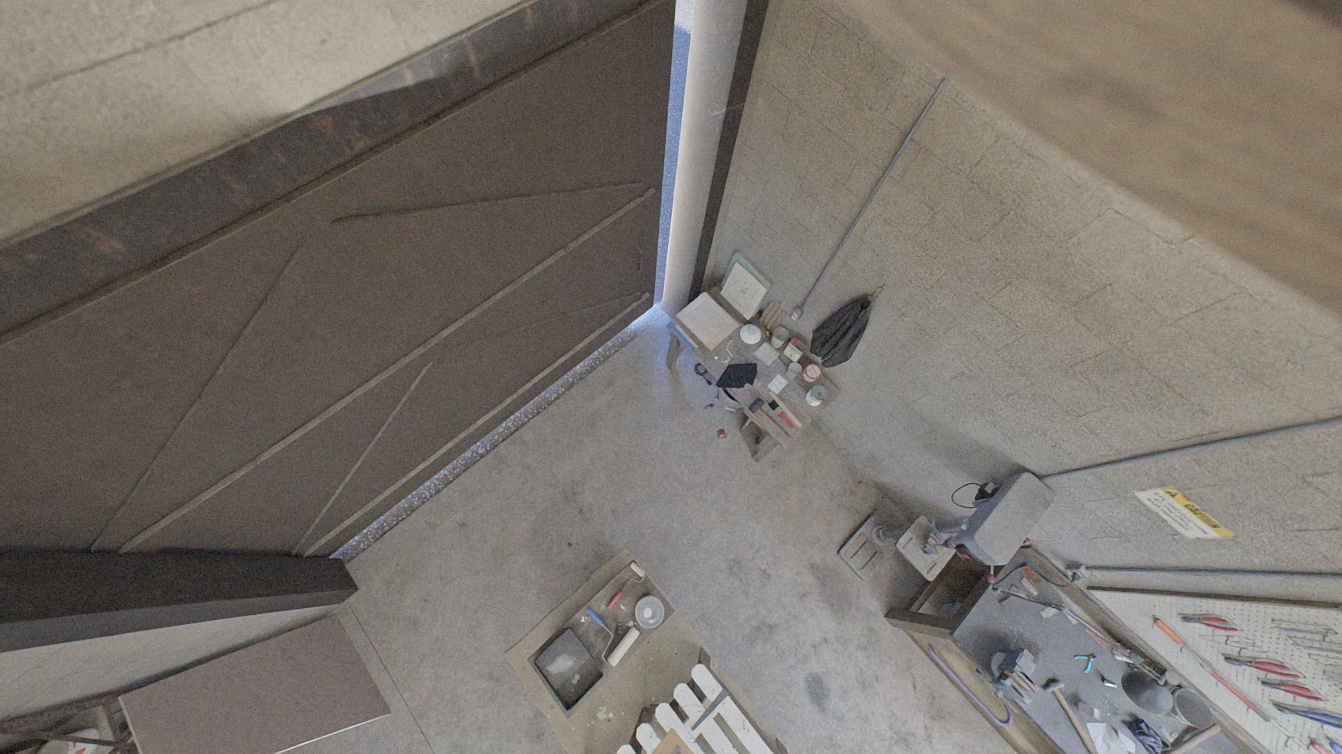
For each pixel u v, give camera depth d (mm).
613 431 4116
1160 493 2112
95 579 1977
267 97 1080
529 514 3838
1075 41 416
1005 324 2181
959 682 3284
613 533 3804
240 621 2732
